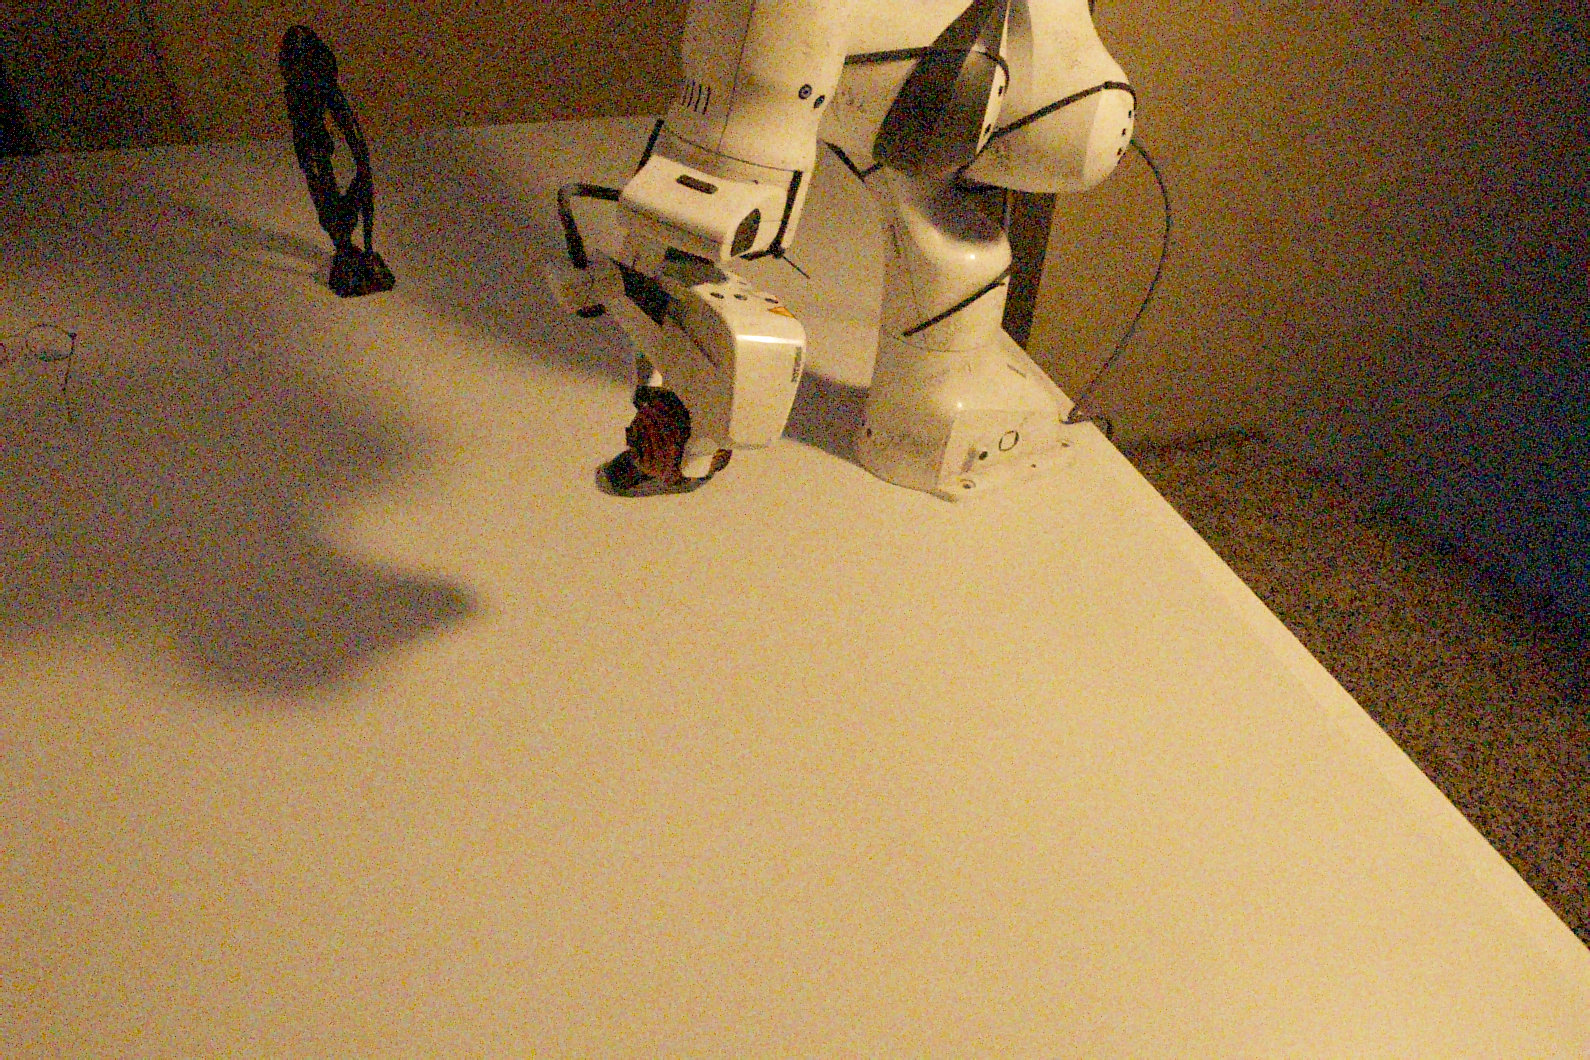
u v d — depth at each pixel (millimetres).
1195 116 1826
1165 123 1818
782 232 574
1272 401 2332
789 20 511
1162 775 719
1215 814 694
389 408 1053
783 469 992
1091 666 799
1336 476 2562
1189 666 803
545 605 833
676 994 585
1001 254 867
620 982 589
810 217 1484
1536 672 2032
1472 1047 574
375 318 1203
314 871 638
